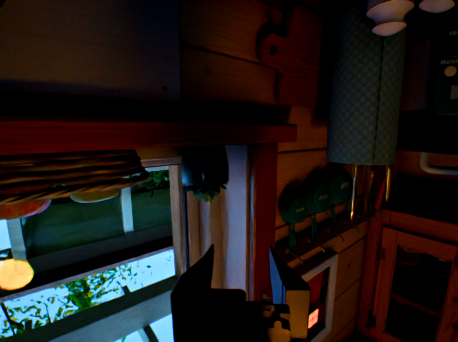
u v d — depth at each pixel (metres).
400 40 0.342
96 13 0.258
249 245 0.463
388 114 0.356
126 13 0.277
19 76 0.225
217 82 0.374
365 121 0.363
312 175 0.577
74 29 0.247
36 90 0.235
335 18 0.385
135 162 0.299
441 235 0.680
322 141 0.587
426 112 0.415
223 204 0.507
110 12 0.266
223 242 0.523
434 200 0.916
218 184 0.380
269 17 0.424
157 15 0.299
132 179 0.275
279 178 0.499
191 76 0.344
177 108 0.321
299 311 0.190
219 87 0.377
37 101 0.228
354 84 0.364
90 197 0.276
